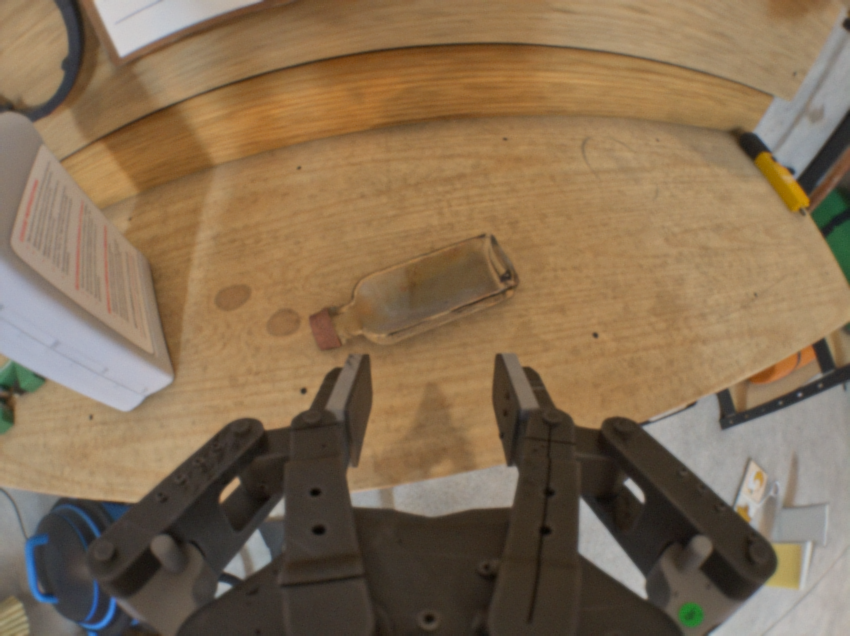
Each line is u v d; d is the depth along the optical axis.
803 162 0.464
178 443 0.221
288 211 0.307
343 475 0.066
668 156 0.344
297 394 0.237
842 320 0.248
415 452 0.221
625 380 0.236
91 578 0.405
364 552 0.056
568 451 0.077
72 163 0.260
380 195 0.311
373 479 0.214
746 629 0.582
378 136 0.348
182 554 0.053
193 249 0.294
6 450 0.203
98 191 0.308
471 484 0.897
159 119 0.268
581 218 0.298
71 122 0.208
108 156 0.277
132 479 0.207
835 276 0.275
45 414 0.224
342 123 0.339
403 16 0.230
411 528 0.061
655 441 0.076
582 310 0.260
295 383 0.241
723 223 0.302
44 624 0.344
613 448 0.078
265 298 0.269
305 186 0.320
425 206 0.304
